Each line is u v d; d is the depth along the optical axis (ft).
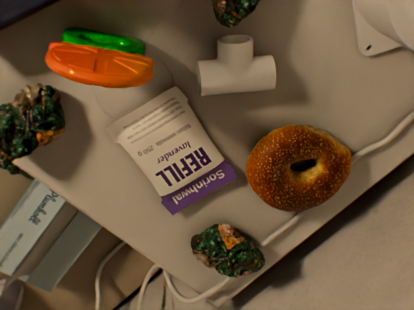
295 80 1.570
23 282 2.554
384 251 1.733
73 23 1.403
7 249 2.210
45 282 2.320
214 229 1.724
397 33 1.280
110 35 1.390
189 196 1.680
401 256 1.670
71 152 1.581
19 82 1.458
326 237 1.978
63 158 1.587
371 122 1.675
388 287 1.630
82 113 1.527
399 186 1.876
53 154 1.576
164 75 1.506
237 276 1.750
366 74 1.593
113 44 1.380
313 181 1.644
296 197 1.643
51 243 2.237
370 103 1.642
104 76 1.102
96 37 1.369
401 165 1.938
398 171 1.929
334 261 1.867
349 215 1.965
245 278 1.915
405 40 1.292
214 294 1.931
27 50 1.420
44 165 1.589
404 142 1.729
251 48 1.416
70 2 1.376
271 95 1.582
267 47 1.509
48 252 2.246
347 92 1.613
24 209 2.130
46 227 2.223
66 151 1.577
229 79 1.429
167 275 2.106
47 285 2.329
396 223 1.774
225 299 1.950
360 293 1.693
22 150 1.426
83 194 1.655
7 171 2.262
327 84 1.591
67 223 2.202
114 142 1.585
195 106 1.565
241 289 1.941
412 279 1.586
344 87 1.603
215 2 1.317
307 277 1.913
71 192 1.646
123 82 1.122
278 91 1.579
